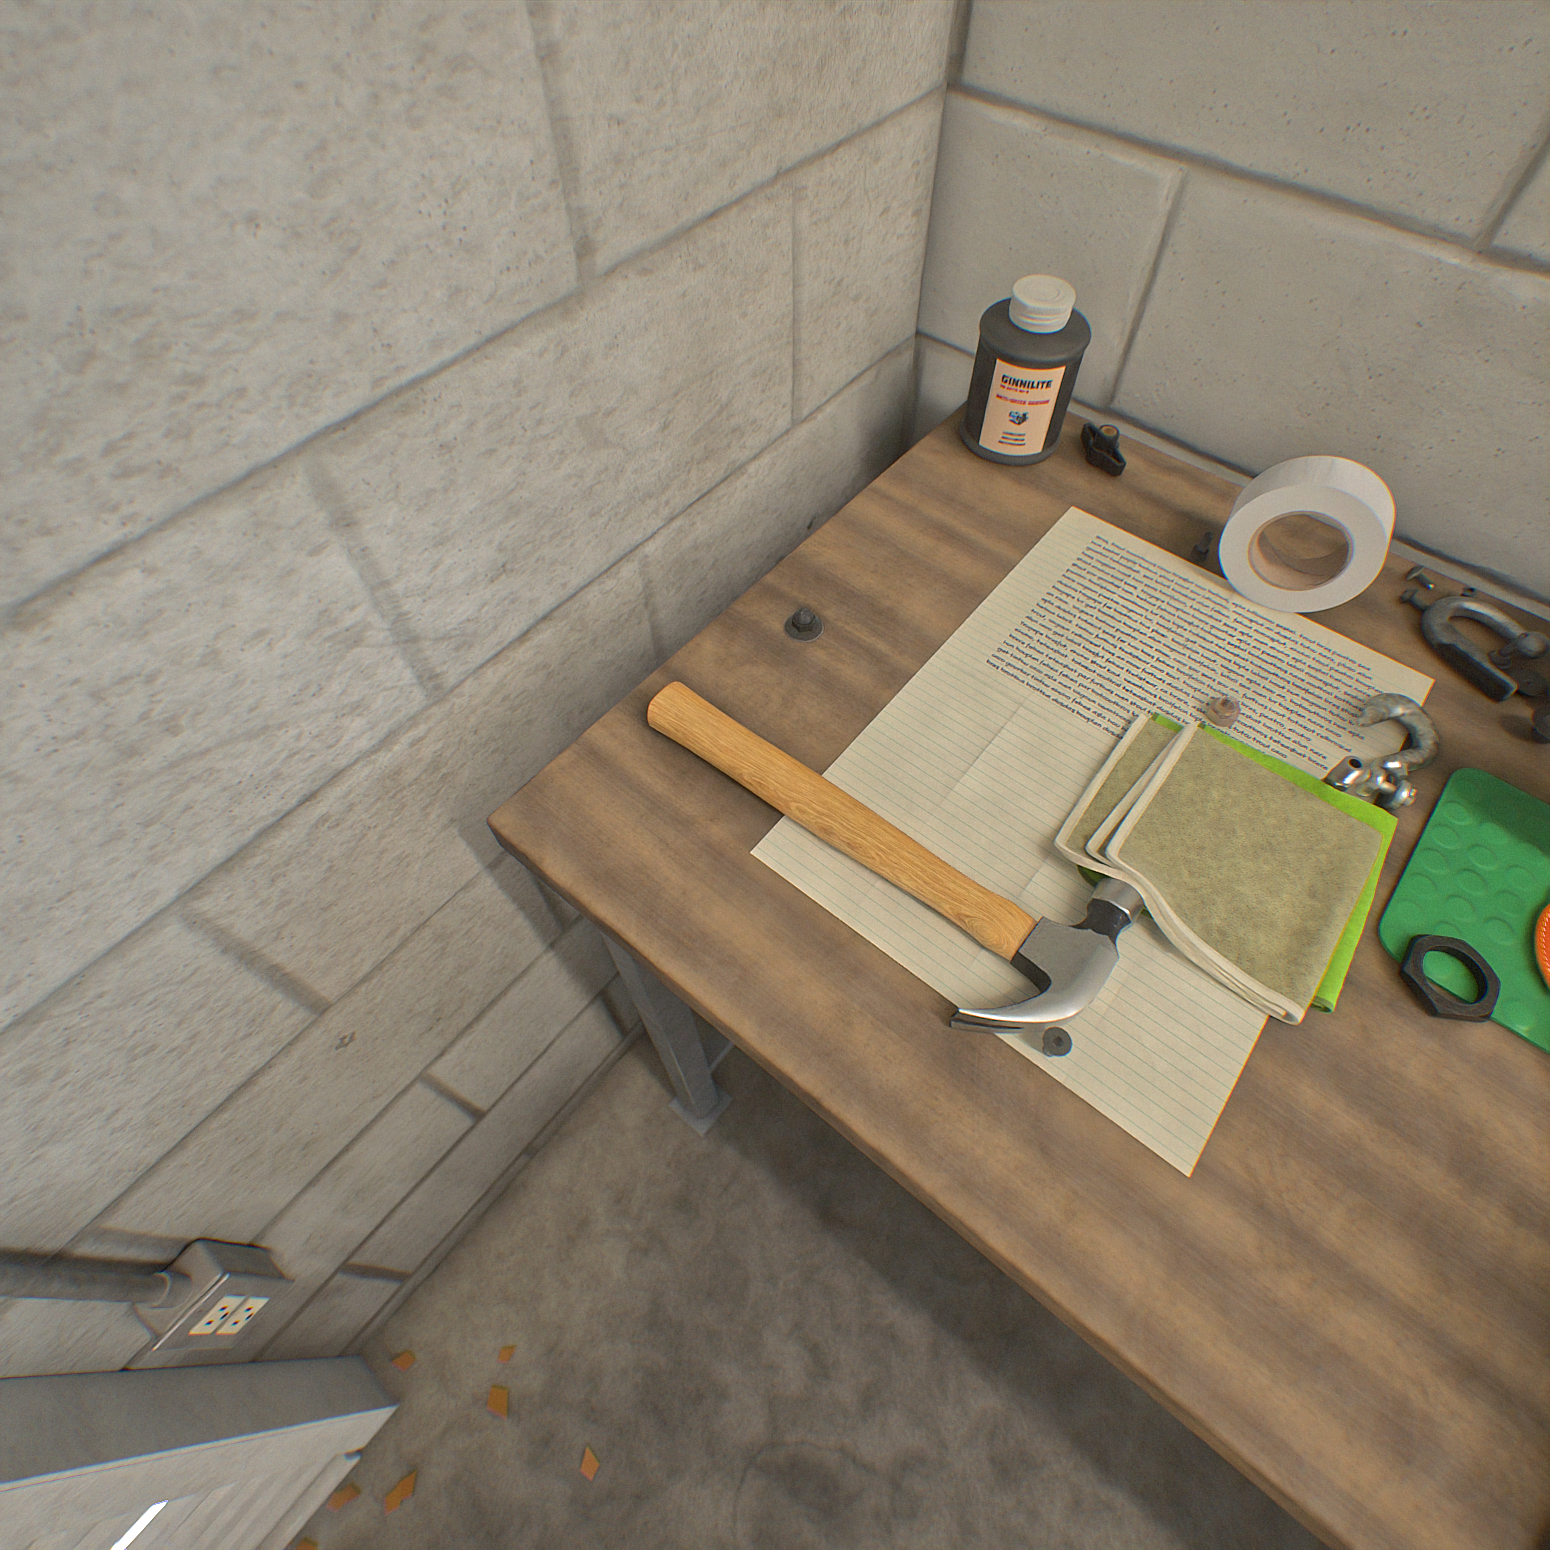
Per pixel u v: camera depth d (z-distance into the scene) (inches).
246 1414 31.86
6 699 15.08
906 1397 43.22
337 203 15.07
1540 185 20.22
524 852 20.96
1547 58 18.87
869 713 23.30
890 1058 18.28
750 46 20.25
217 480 15.93
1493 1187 17.00
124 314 13.52
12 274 12.25
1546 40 18.71
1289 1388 15.20
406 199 15.95
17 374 12.87
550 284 19.37
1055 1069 18.15
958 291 31.50
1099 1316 15.76
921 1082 18.01
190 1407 29.58
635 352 22.47
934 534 27.21
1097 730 23.01
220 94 13.02
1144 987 19.14
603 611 27.30
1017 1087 17.97
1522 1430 14.90
